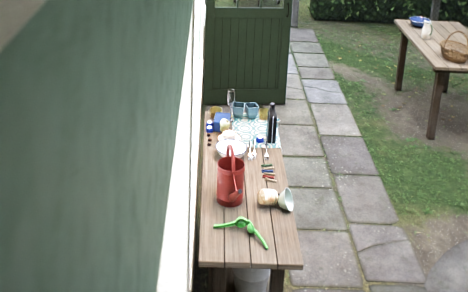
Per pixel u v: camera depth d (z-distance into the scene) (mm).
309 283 4307
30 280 193
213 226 3379
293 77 7740
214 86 6829
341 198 5300
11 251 173
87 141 278
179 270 2611
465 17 9965
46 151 207
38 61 194
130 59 421
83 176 271
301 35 9270
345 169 5742
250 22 6642
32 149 190
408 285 4331
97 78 298
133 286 480
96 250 310
